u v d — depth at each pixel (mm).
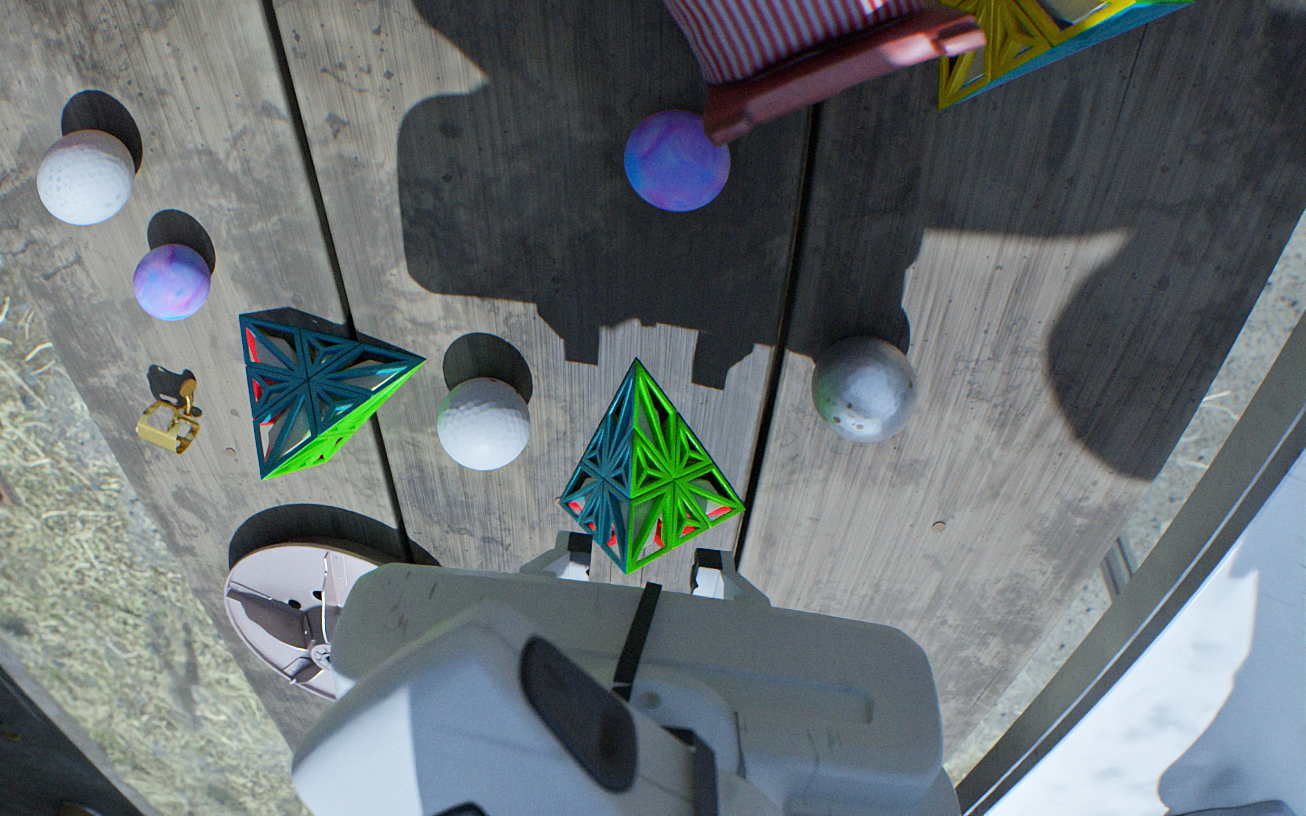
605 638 219
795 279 230
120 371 348
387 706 134
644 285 247
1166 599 273
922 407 249
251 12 173
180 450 366
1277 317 514
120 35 181
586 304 262
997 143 148
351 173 231
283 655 539
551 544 393
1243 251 128
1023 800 435
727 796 149
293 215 252
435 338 295
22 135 222
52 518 1823
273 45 187
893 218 188
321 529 432
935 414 250
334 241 261
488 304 274
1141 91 108
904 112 154
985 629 339
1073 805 419
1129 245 152
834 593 359
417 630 224
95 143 207
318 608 470
